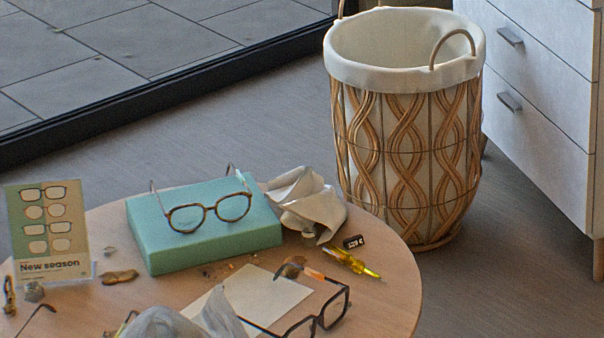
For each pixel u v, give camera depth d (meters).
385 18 3.226
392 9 3.227
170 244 1.766
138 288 1.737
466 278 3.062
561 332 2.855
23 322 1.670
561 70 2.880
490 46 3.248
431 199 3.048
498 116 3.283
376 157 3.020
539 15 2.937
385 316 1.666
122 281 1.751
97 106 3.787
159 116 3.911
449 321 2.903
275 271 1.769
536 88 3.027
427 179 3.038
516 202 3.387
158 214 1.842
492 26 3.212
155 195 1.820
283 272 1.761
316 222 1.887
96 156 3.678
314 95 4.026
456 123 3.019
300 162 3.619
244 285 1.737
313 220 1.800
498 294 2.997
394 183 3.038
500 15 3.151
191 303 1.702
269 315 1.672
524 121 3.130
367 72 2.896
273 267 1.778
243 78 4.143
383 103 2.947
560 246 3.184
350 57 3.183
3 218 3.367
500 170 3.551
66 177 3.567
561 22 2.835
